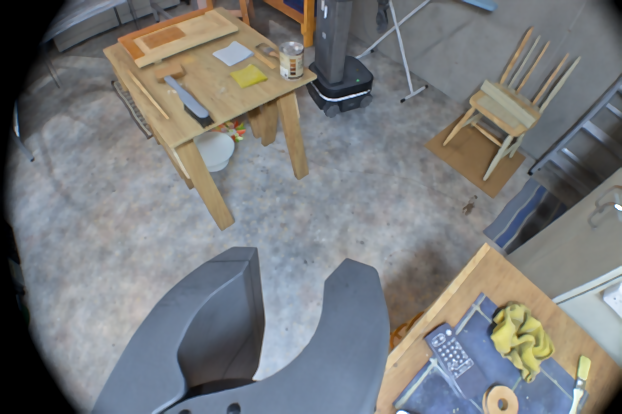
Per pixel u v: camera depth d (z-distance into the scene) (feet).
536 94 6.477
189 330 0.301
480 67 7.162
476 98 5.944
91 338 4.105
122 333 4.229
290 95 4.932
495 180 6.732
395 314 4.876
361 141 6.990
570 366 1.884
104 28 8.603
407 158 6.837
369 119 7.442
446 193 6.387
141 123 6.599
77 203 5.340
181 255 5.045
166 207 5.522
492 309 2.074
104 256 4.853
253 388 0.245
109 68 7.719
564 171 6.281
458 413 1.686
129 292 4.586
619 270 1.737
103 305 4.409
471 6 6.460
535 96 6.520
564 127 6.371
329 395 0.245
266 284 4.936
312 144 6.780
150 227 5.261
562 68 5.743
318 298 4.897
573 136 5.994
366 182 6.333
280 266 5.131
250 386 0.247
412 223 5.882
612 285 1.820
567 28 5.237
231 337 0.405
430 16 7.369
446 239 5.759
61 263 4.663
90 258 4.796
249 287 0.437
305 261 5.226
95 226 5.133
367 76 7.097
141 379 0.239
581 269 2.246
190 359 0.300
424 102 8.058
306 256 5.279
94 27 8.330
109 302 4.450
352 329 0.313
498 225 6.023
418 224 5.883
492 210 6.263
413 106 7.910
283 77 4.243
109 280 4.643
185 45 4.332
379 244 5.555
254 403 0.234
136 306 4.483
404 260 5.427
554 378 1.826
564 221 3.704
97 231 5.086
